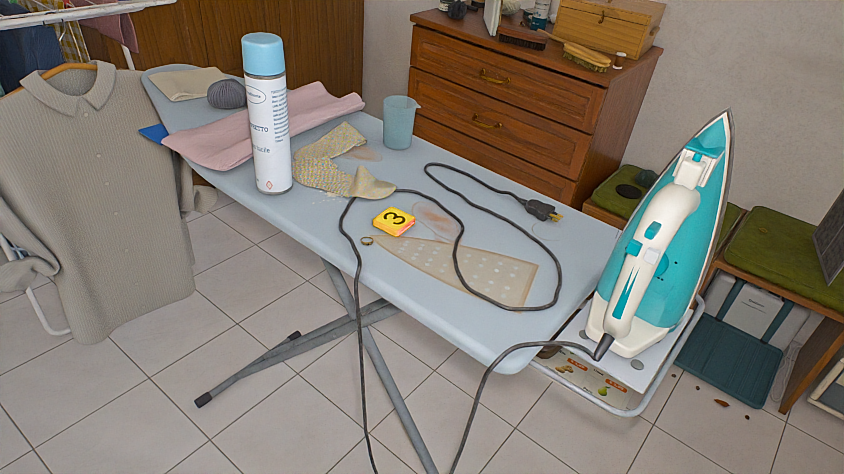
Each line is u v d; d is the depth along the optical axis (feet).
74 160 4.374
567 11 5.866
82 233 4.703
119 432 4.940
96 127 4.380
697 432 5.482
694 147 1.938
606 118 5.729
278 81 2.561
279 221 2.751
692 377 6.040
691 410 5.687
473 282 2.481
